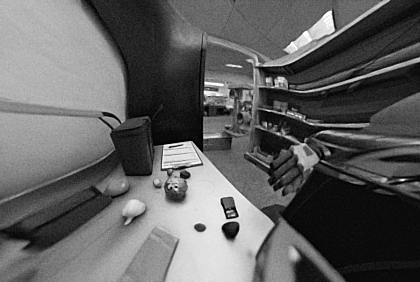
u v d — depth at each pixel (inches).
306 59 36.54
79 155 11.17
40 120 10.05
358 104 34.66
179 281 5.57
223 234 7.23
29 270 6.70
